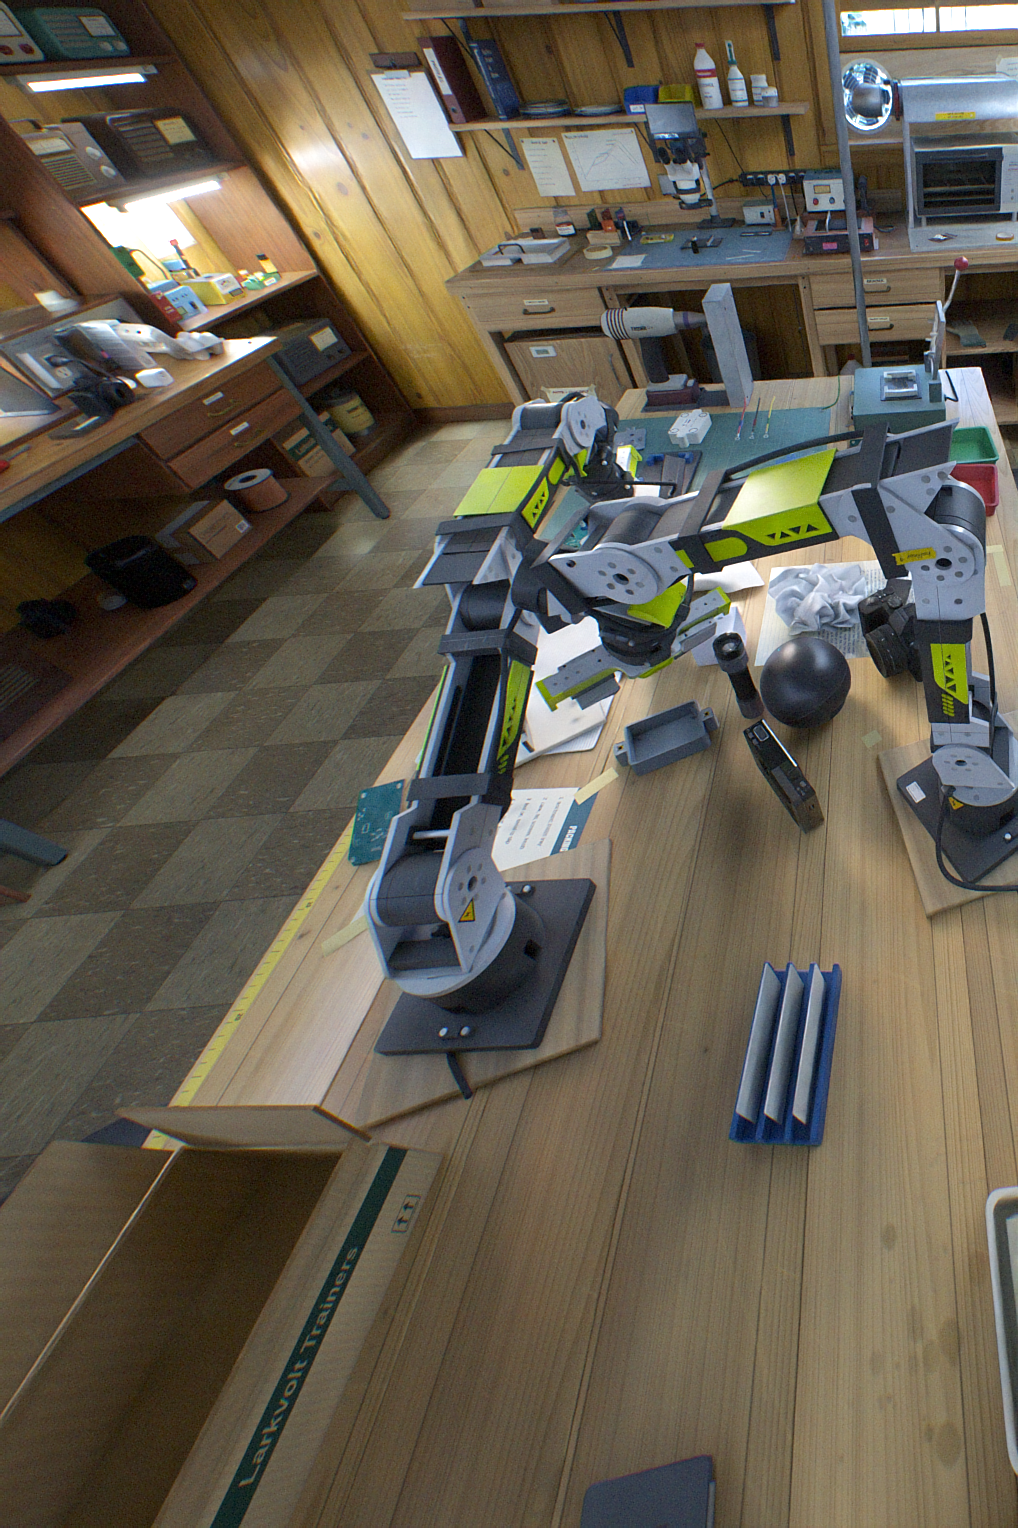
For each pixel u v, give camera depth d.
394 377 3.197
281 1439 0.387
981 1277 0.457
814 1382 0.425
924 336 2.545
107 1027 1.354
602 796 0.750
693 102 2.457
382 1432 0.415
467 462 3.056
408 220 2.744
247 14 2.278
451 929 0.516
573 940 0.617
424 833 0.546
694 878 0.675
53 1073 1.297
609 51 2.423
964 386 1.522
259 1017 0.593
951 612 0.474
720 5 2.211
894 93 2.348
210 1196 0.472
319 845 1.641
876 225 2.674
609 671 0.595
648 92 2.486
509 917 0.565
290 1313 0.392
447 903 0.511
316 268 2.794
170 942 1.477
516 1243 0.477
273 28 2.309
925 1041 0.562
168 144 2.313
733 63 2.394
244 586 2.422
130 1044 1.330
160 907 1.537
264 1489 0.377
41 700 1.736
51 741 1.914
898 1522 0.384
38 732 1.675
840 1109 0.529
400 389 3.240
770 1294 0.454
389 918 0.511
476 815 0.556
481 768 0.570
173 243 2.365
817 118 2.611
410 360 3.149
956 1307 0.447
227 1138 0.450
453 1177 0.506
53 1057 1.317
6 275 2.046
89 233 2.024
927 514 0.436
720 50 2.443
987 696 0.628
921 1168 0.501
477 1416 0.419
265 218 2.653
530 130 2.566
